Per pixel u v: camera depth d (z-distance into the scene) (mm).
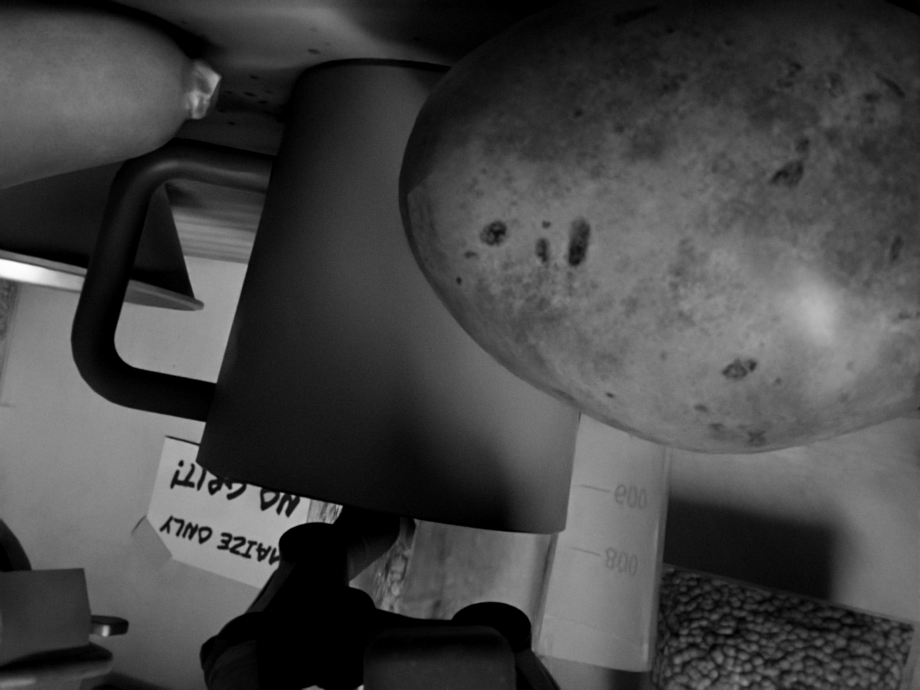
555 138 143
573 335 152
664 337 145
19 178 240
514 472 238
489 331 161
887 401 149
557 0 192
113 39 229
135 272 388
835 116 135
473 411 232
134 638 729
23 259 360
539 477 244
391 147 237
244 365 245
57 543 769
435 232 159
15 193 372
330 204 239
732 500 580
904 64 141
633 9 149
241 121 326
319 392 231
